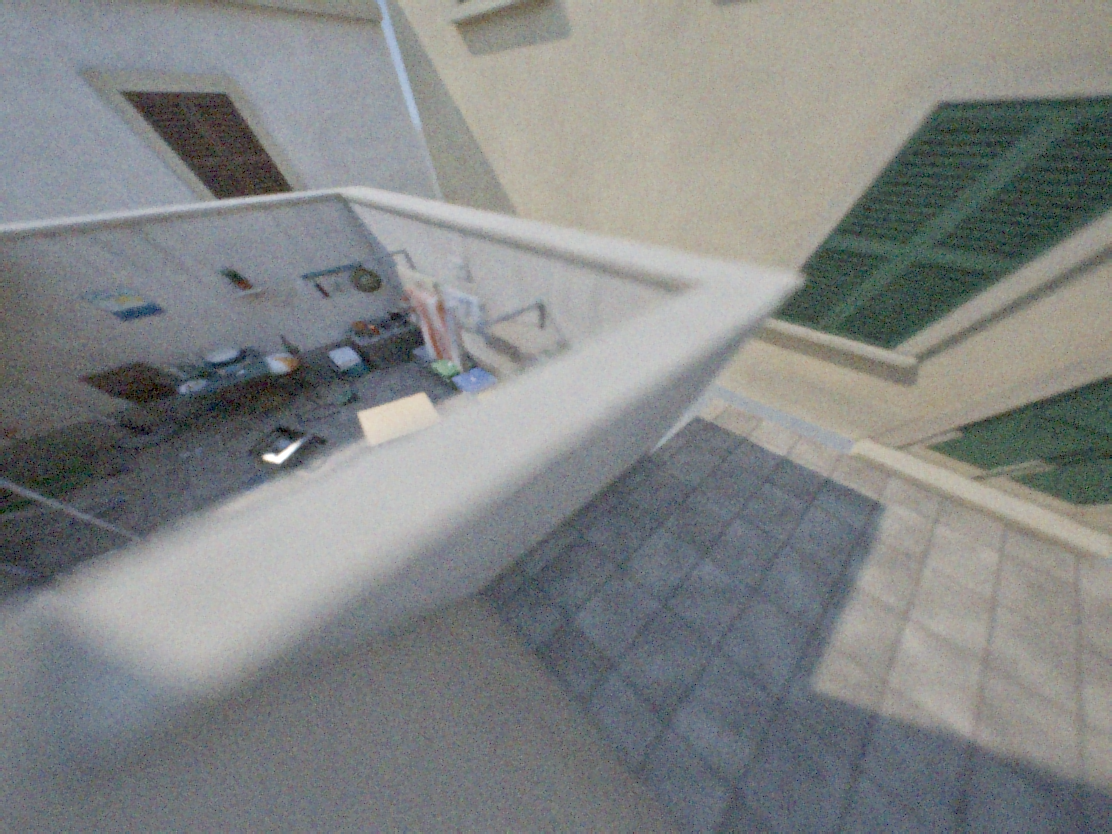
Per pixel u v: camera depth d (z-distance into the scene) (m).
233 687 0.406
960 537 2.103
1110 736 1.425
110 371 2.462
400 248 2.564
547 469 0.650
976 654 1.649
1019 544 2.062
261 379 3.278
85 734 0.274
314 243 2.728
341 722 0.500
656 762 1.394
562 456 0.652
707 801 1.312
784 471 2.521
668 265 1.116
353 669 0.609
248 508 0.434
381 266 3.228
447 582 0.864
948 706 1.507
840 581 1.919
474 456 0.494
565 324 1.729
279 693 0.461
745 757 1.400
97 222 1.938
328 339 3.427
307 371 2.995
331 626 0.484
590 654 1.681
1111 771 1.350
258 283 2.670
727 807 1.299
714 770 1.374
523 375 0.650
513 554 1.458
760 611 1.811
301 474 2.592
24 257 1.873
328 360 3.606
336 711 0.508
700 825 1.267
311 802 0.384
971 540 2.087
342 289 3.114
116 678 0.301
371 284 3.201
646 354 0.699
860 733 1.447
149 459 2.742
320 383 3.510
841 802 1.303
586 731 1.341
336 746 0.463
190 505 2.397
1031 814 1.272
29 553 2.146
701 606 1.836
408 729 0.594
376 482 0.462
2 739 0.256
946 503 2.288
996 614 1.778
